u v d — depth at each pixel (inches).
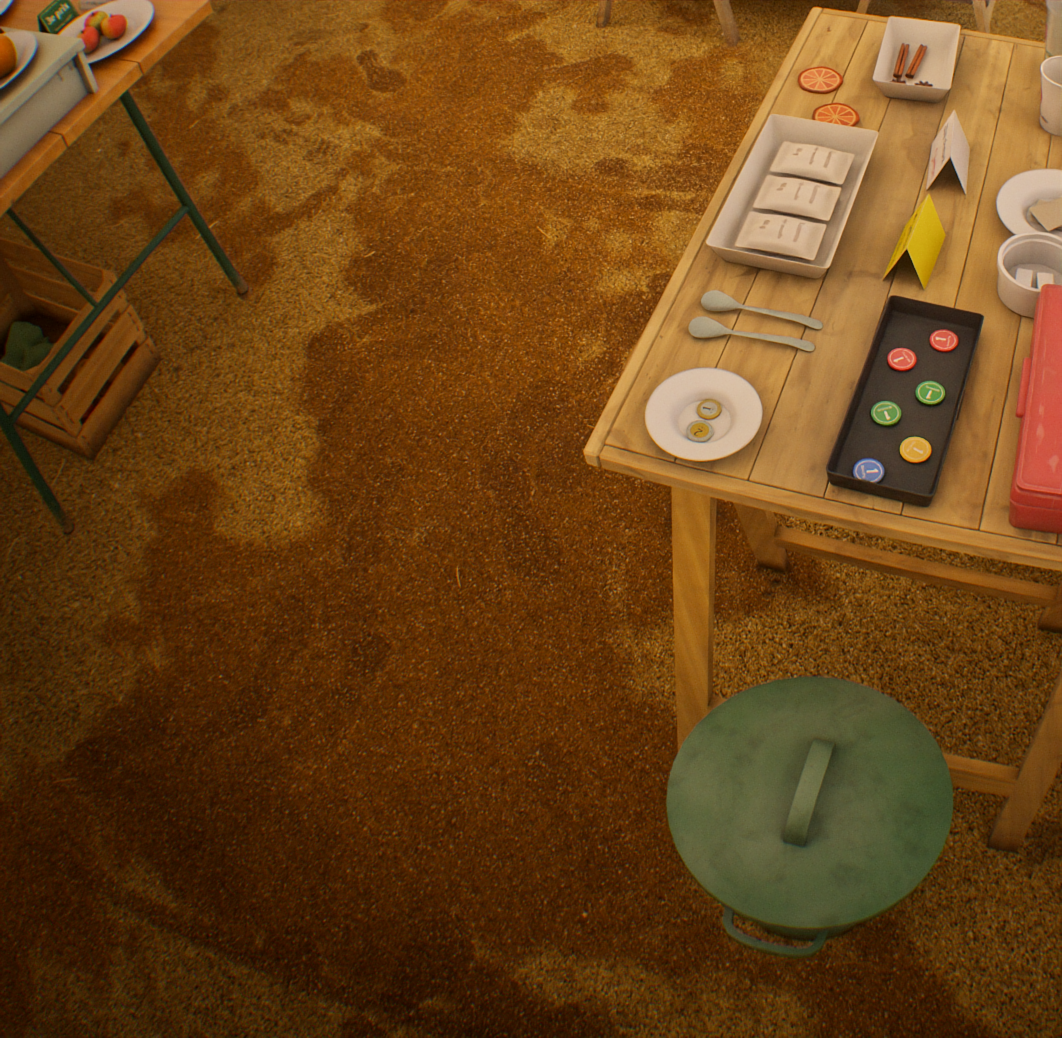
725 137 100.86
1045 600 56.78
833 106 53.90
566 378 78.92
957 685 59.95
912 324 42.80
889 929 48.03
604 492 71.19
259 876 47.85
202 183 96.79
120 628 59.71
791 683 43.98
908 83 55.56
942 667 60.95
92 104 56.15
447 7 120.62
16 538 64.06
